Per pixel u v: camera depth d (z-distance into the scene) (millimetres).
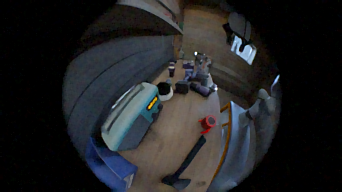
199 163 134
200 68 424
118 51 166
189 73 421
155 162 142
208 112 297
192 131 236
